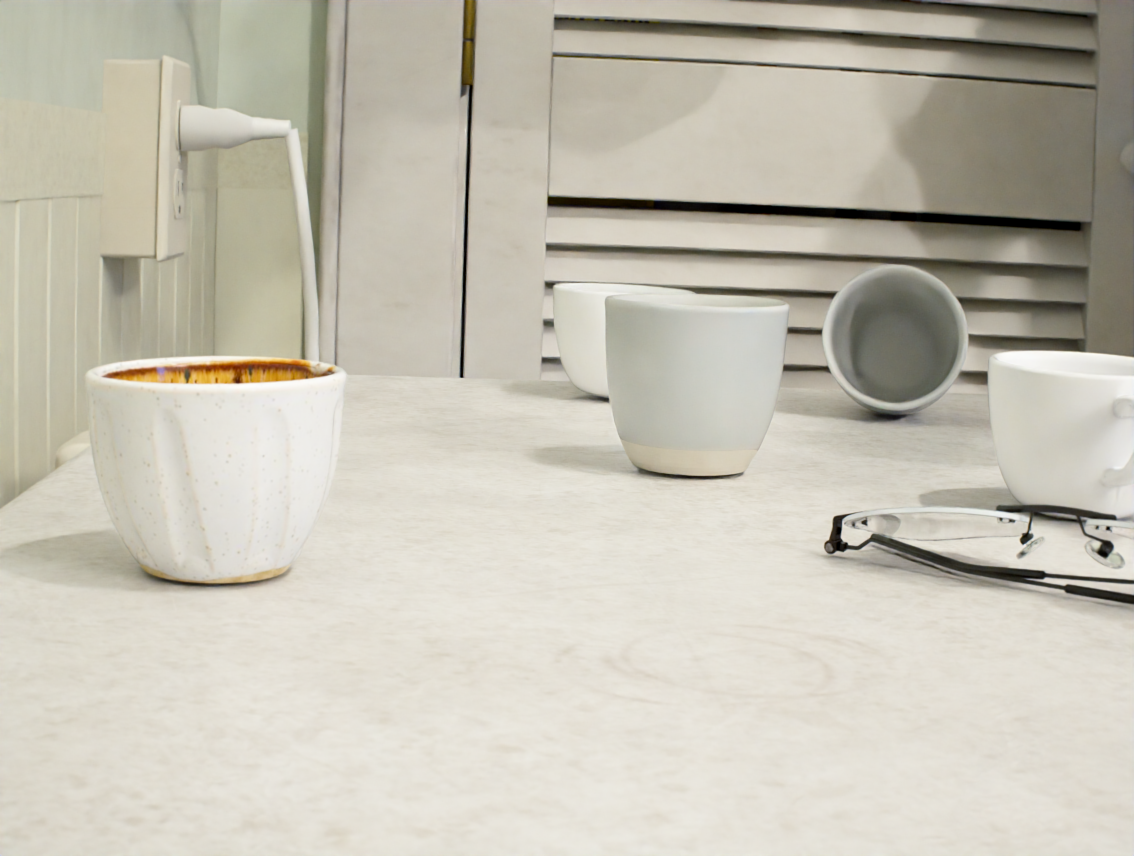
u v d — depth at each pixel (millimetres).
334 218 1373
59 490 543
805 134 1412
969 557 494
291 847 262
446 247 1390
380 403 780
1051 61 1431
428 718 330
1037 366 587
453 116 1376
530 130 1400
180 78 985
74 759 294
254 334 1407
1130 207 1434
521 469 618
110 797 277
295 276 1403
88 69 917
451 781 296
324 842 265
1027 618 423
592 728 328
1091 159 1428
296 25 1378
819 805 289
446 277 1393
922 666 378
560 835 272
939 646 395
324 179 1368
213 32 1344
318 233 1401
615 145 1405
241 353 1408
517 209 1408
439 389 838
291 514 423
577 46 1400
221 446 408
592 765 307
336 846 263
